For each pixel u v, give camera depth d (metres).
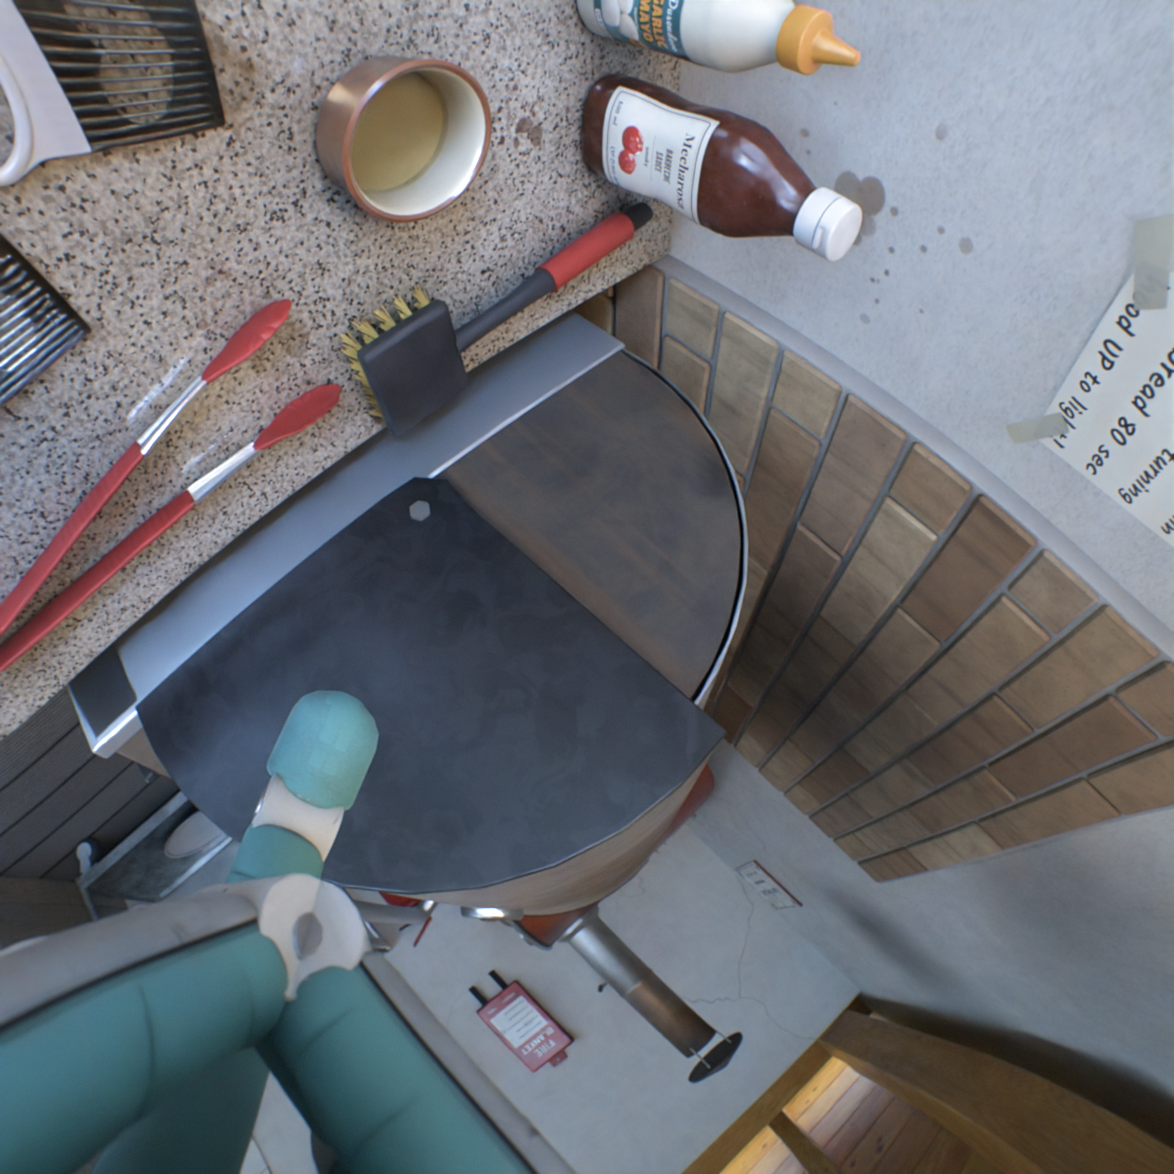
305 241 0.333
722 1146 1.764
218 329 0.330
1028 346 0.367
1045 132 0.277
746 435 0.637
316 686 0.418
